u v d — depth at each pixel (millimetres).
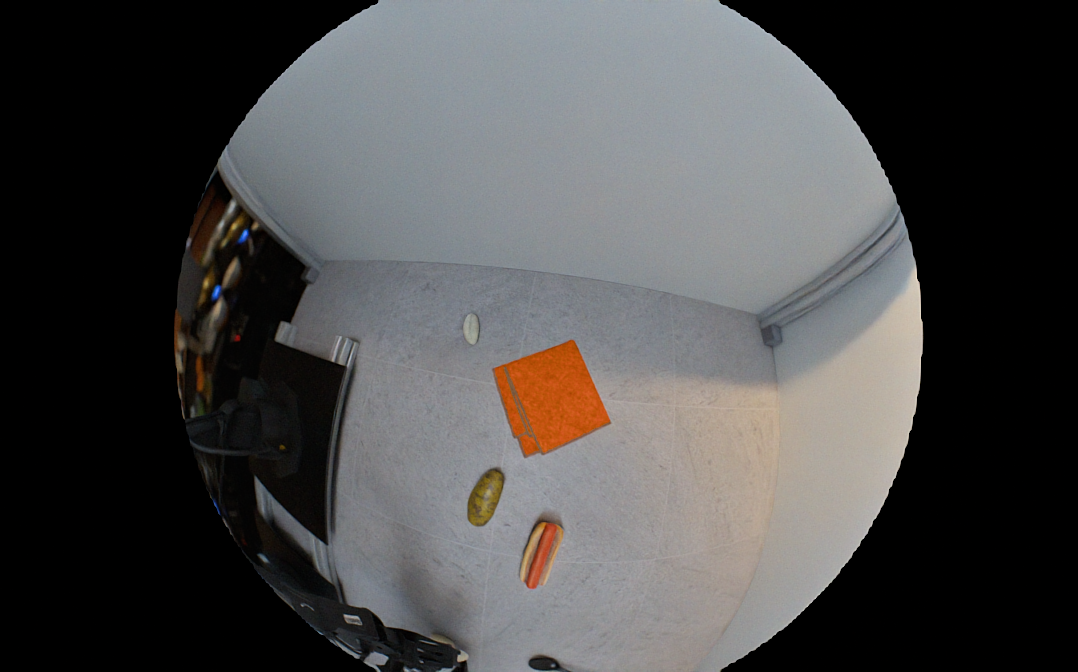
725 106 114
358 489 291
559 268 432
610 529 293
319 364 323
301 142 142
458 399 363
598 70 121
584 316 421
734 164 168
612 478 324
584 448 342
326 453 269
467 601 231
